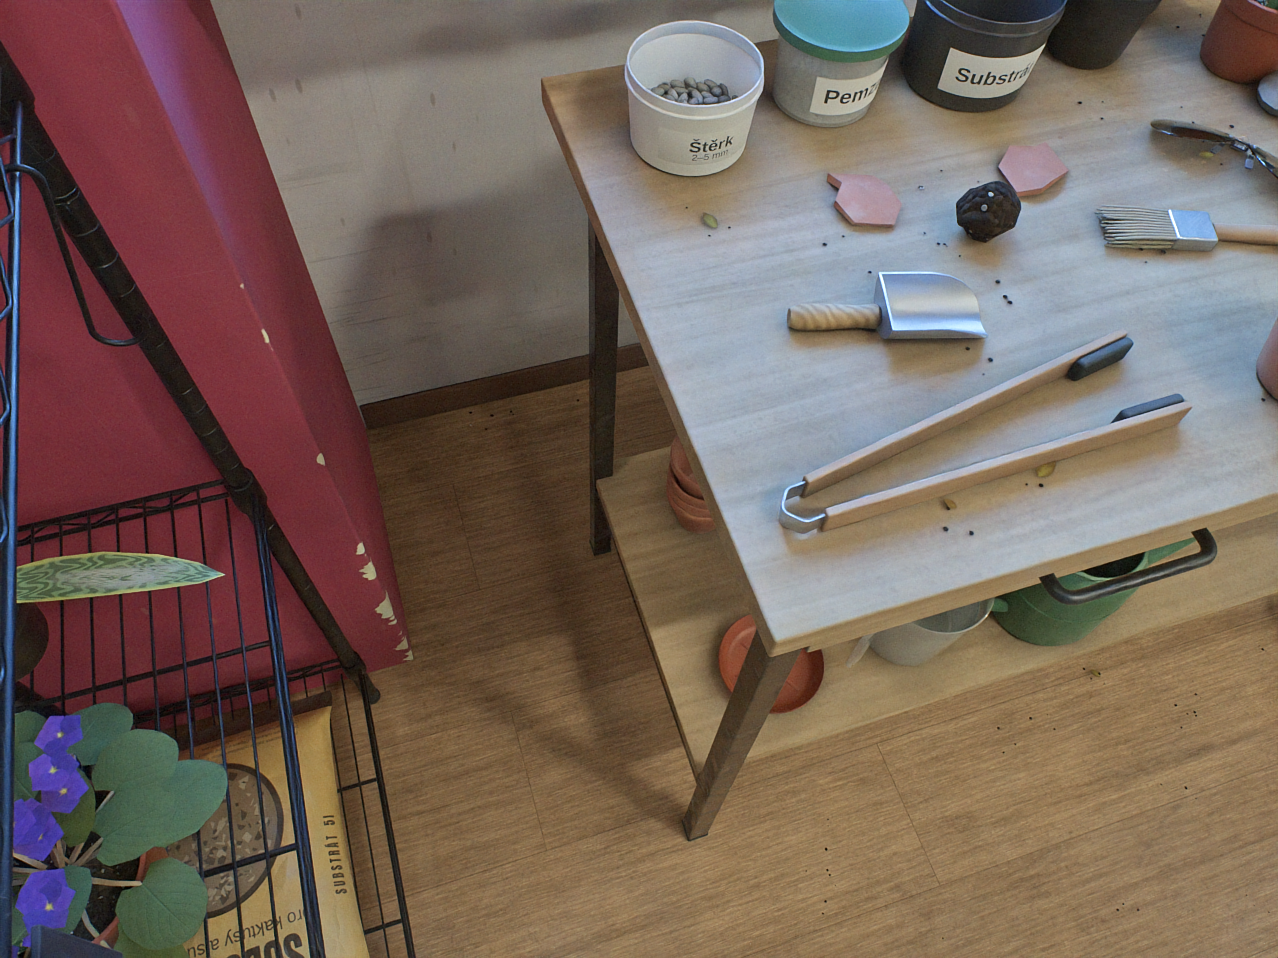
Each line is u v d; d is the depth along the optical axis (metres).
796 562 0.539
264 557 0.761
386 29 0.958
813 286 0.650
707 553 1.154
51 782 0.526
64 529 0.824
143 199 0.581
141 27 0.531
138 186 0.573
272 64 0.951
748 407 0.595
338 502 0.919
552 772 1.221
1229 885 1.181
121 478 0.791
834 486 0.567
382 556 1.207
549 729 1.249
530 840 1.176
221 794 0.586
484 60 1.020
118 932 0.555
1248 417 0.606
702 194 0.693
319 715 1.081
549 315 1.397
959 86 0.732
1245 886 1.181
